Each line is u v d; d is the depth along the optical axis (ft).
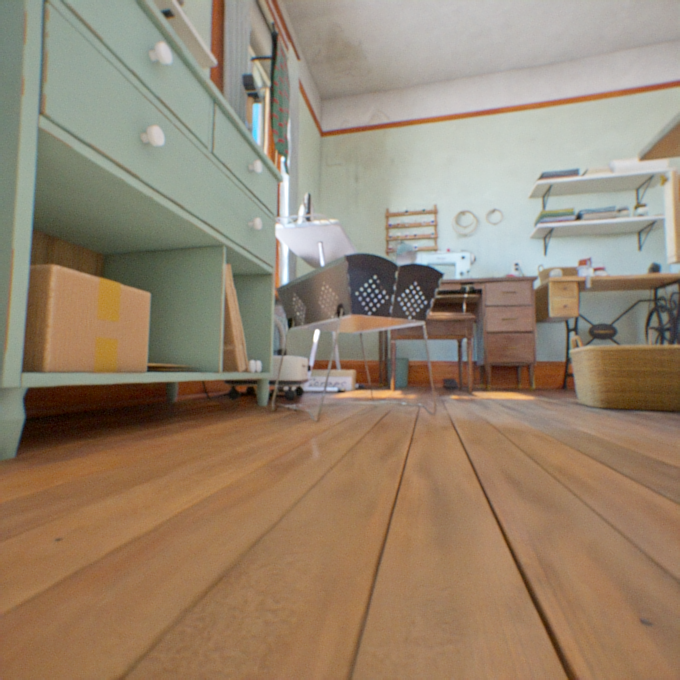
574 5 8.737
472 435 2.324
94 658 0.513
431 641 0.546
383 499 1.153
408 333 7.584
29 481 1.298
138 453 1.739
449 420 3.065
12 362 1.601
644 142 9.650
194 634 0.556
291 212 8.384
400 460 1.665
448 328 7.493
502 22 9.121
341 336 11.071
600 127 9.906
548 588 0.684
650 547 0.856
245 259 3.767
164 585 0.680
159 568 0.737
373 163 11.237
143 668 0.495
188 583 0.686
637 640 0.561
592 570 0.750
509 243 10.206
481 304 8.940
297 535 0.893
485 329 8.684
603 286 8.927
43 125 1.740
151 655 0.516
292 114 8.384
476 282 8.803
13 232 1.613
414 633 0.558
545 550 0.829
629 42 9.708
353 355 10.951
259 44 7.154
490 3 8.664
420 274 3.162
